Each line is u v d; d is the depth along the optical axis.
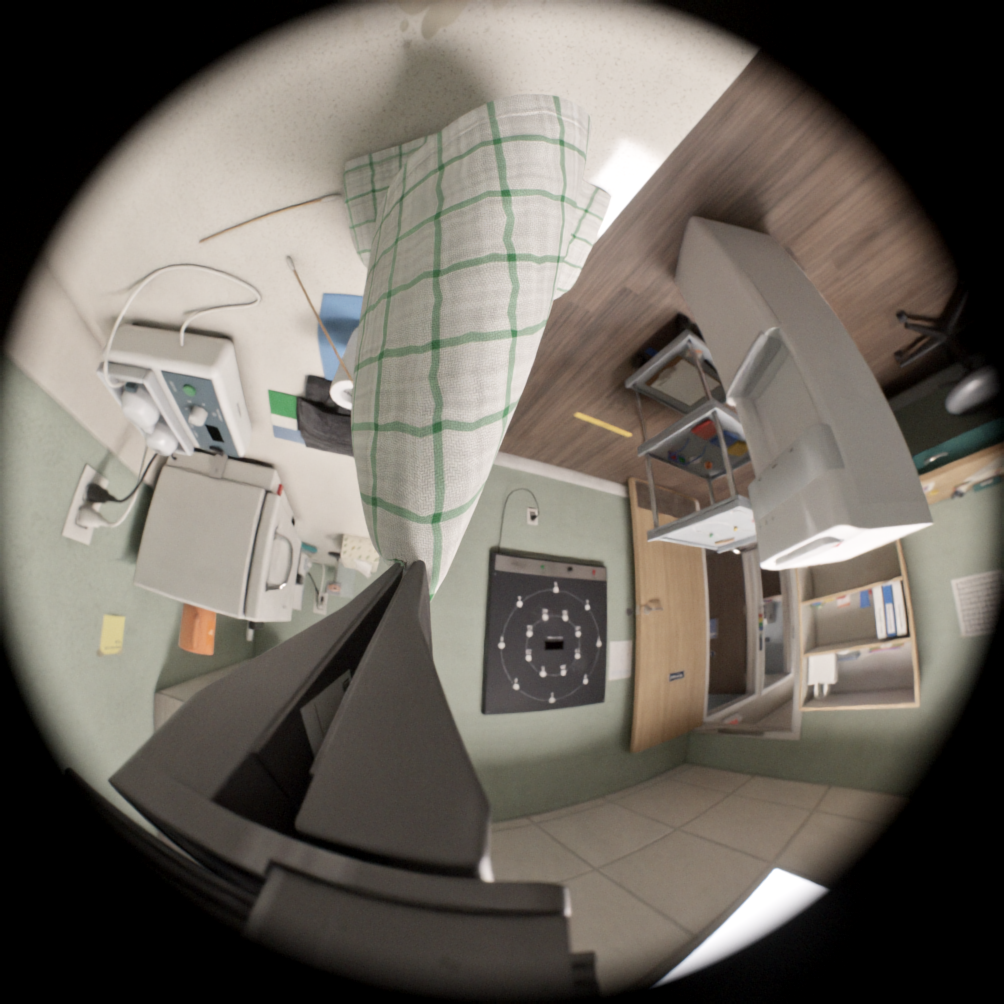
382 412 0.100
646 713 1.951
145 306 0.214
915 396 1.040
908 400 1.088
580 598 2.200
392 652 0.055
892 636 0.908
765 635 5.575
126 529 0.401
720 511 0.911
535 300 0.092
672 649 2.227
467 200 0.078
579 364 1.556
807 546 0.478
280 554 0.645
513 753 1.713
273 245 0.201
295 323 0.290
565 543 2.353
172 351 0.244
